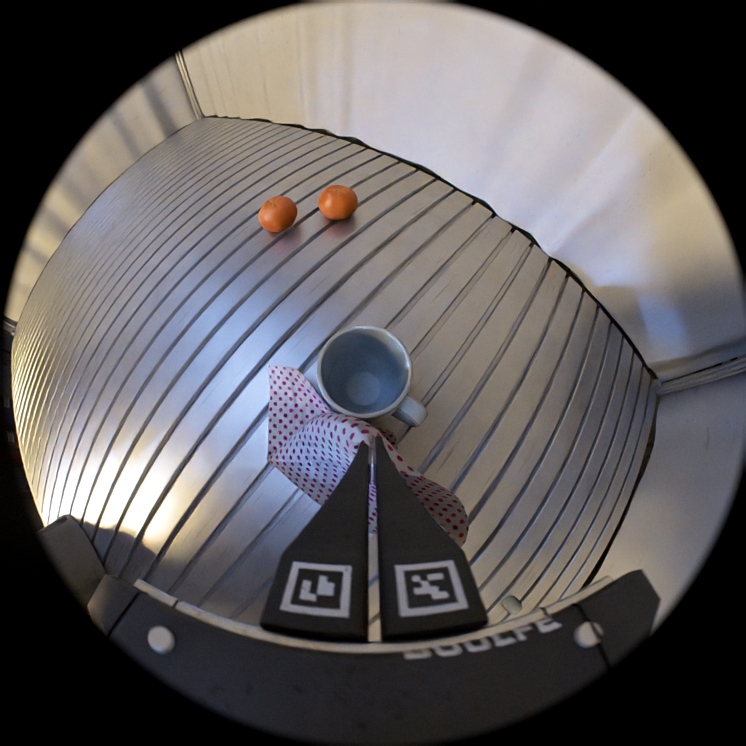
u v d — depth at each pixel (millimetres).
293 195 375
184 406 277
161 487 246
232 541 241
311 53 226
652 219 180
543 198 311
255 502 258
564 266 465
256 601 221
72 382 256
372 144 424
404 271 345
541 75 123
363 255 347
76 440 233
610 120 114
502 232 387
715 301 139
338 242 351
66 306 290
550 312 353
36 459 190
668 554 133
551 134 199
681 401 268
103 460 240
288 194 375
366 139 425
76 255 330
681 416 256
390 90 274
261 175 390
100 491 222
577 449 301
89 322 290
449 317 332
